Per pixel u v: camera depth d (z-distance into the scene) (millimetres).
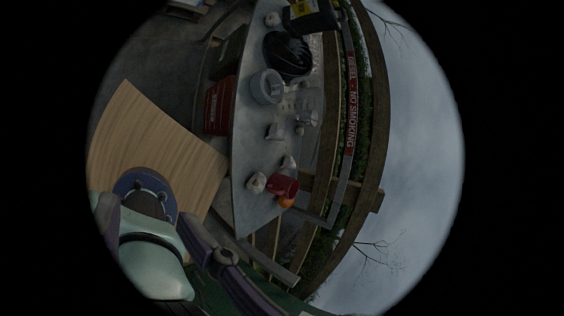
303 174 747
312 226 691
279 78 339
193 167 274
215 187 336
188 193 269
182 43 496
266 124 404
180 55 537
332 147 582
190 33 493
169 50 447
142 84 402
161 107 581
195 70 688
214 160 320
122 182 106
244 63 278
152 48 327
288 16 295
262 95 311
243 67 280
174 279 54
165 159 212
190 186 273
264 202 481
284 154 523
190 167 267
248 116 340
